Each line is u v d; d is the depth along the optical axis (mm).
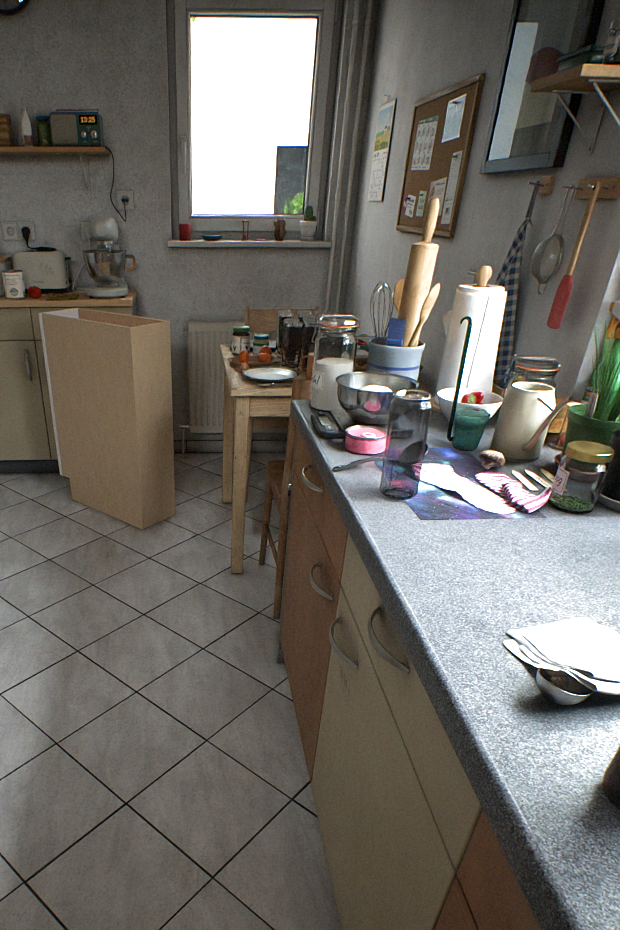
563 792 535
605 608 777
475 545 917
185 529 2879
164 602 2364
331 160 2960
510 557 887
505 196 1622
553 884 464
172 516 2997
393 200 2493
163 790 1616
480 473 1153
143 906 1349
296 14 2703
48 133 2775
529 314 1520
